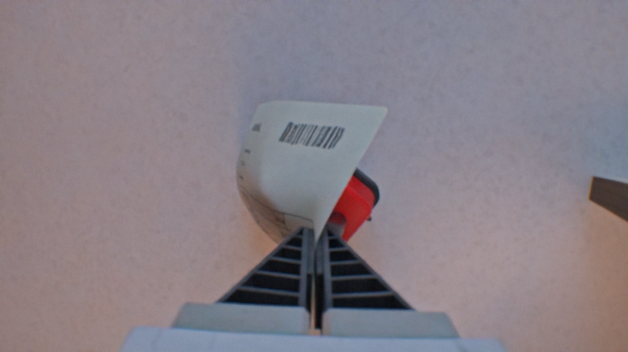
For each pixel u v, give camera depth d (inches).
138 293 11.60
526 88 9.28
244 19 10.05
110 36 10.64
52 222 11.74
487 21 9.21
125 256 11.49
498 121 9.49
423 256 10.20
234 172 10.64
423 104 9.70
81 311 12.03
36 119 11.34
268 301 4.37
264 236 10.76
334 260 5.41
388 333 3.52
